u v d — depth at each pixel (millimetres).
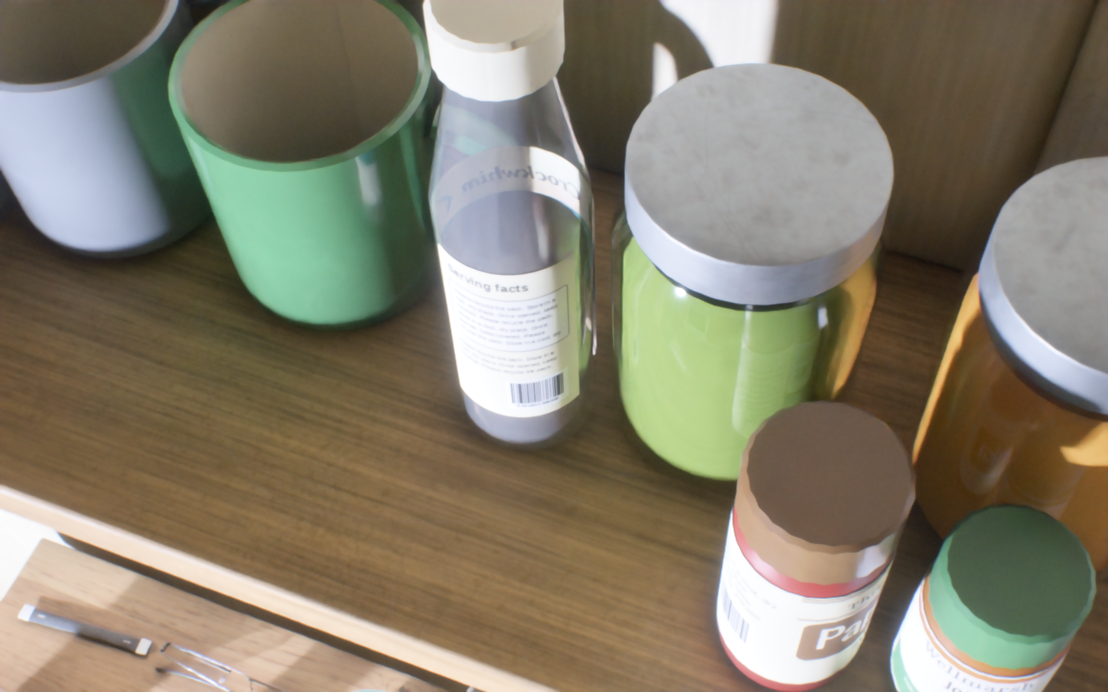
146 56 473
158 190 518
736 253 384
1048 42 436
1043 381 378
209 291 536
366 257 487
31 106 468
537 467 493
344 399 509
